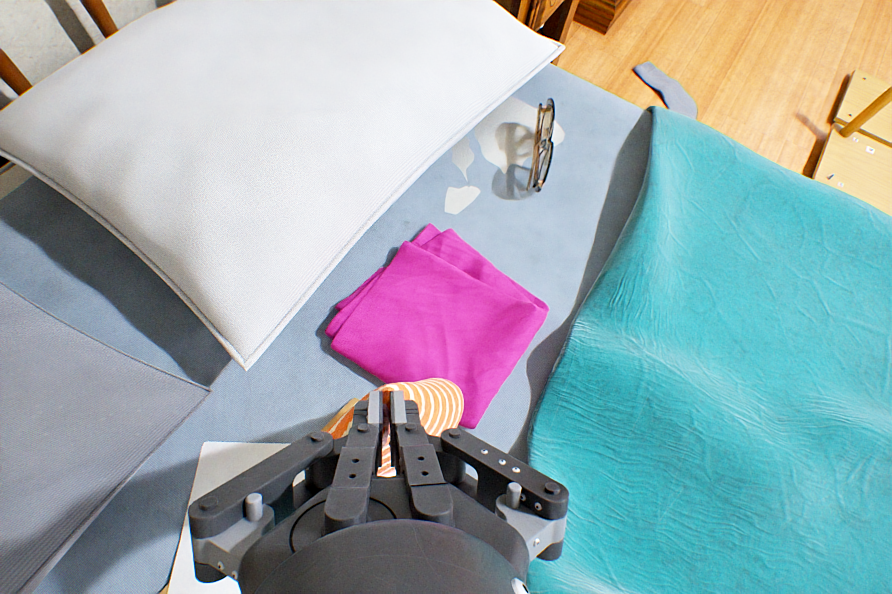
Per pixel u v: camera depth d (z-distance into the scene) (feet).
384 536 0.331
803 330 1.878
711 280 1.936
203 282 1.475
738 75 5.083
